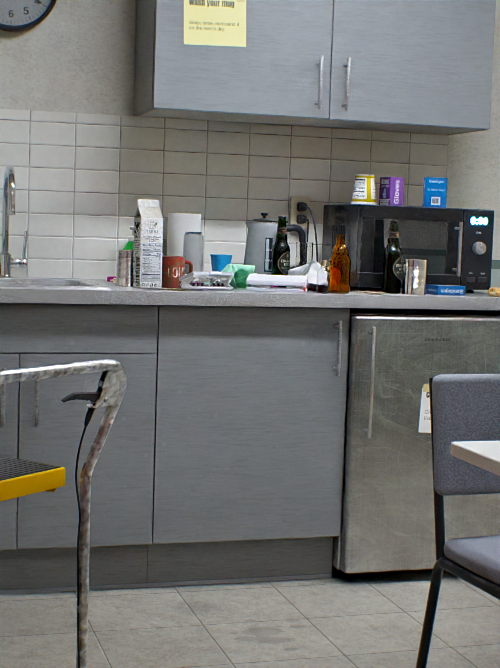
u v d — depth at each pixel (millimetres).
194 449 3609
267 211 4197
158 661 3052
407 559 3802
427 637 2560
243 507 3671
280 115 3843
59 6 3936
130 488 3564
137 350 3530
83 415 3503
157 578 3683
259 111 3821
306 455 3713
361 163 4279
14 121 3923
